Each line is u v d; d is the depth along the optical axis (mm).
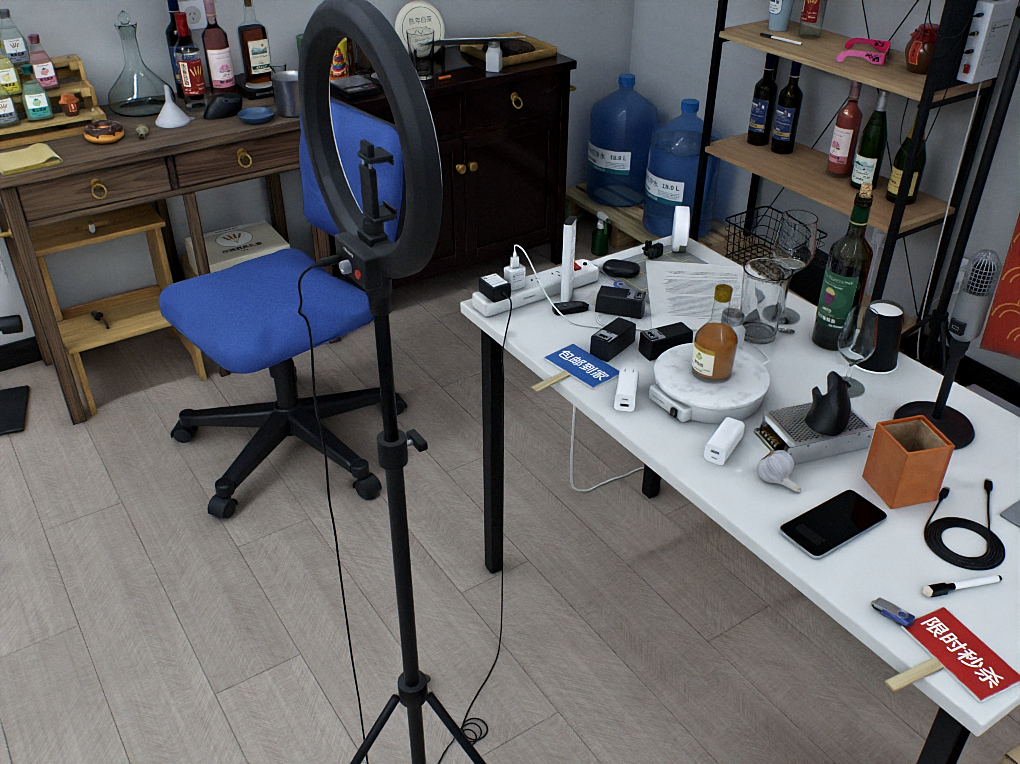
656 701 2036
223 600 2266
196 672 2093
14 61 2613
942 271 2988
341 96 2932
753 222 3609
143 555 2387
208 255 2956
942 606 1274
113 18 2765
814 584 1306
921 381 1715
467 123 3163
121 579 2320
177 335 3133
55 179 2479
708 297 1957
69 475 2641
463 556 2390
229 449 2739
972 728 1138
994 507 1438
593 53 3790
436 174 926
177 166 2641
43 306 2612
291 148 2805
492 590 2296
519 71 3158
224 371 3037
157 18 2831
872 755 1931
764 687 2067
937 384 1708
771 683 2076
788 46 2875
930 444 1436
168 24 2856
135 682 2070
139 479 2628
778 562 1347
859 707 2026
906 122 2931
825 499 1451
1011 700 1152
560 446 2758
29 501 2551
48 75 2607
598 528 2476
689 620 2222
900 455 1389
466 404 2928
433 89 3007
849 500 1436
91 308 3037
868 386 1702
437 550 2407
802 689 2063
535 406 2921
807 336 1841
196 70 2745
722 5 2973
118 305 3082
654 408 1643
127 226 2853
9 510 2522
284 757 1921
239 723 1986
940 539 1376
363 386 3005
